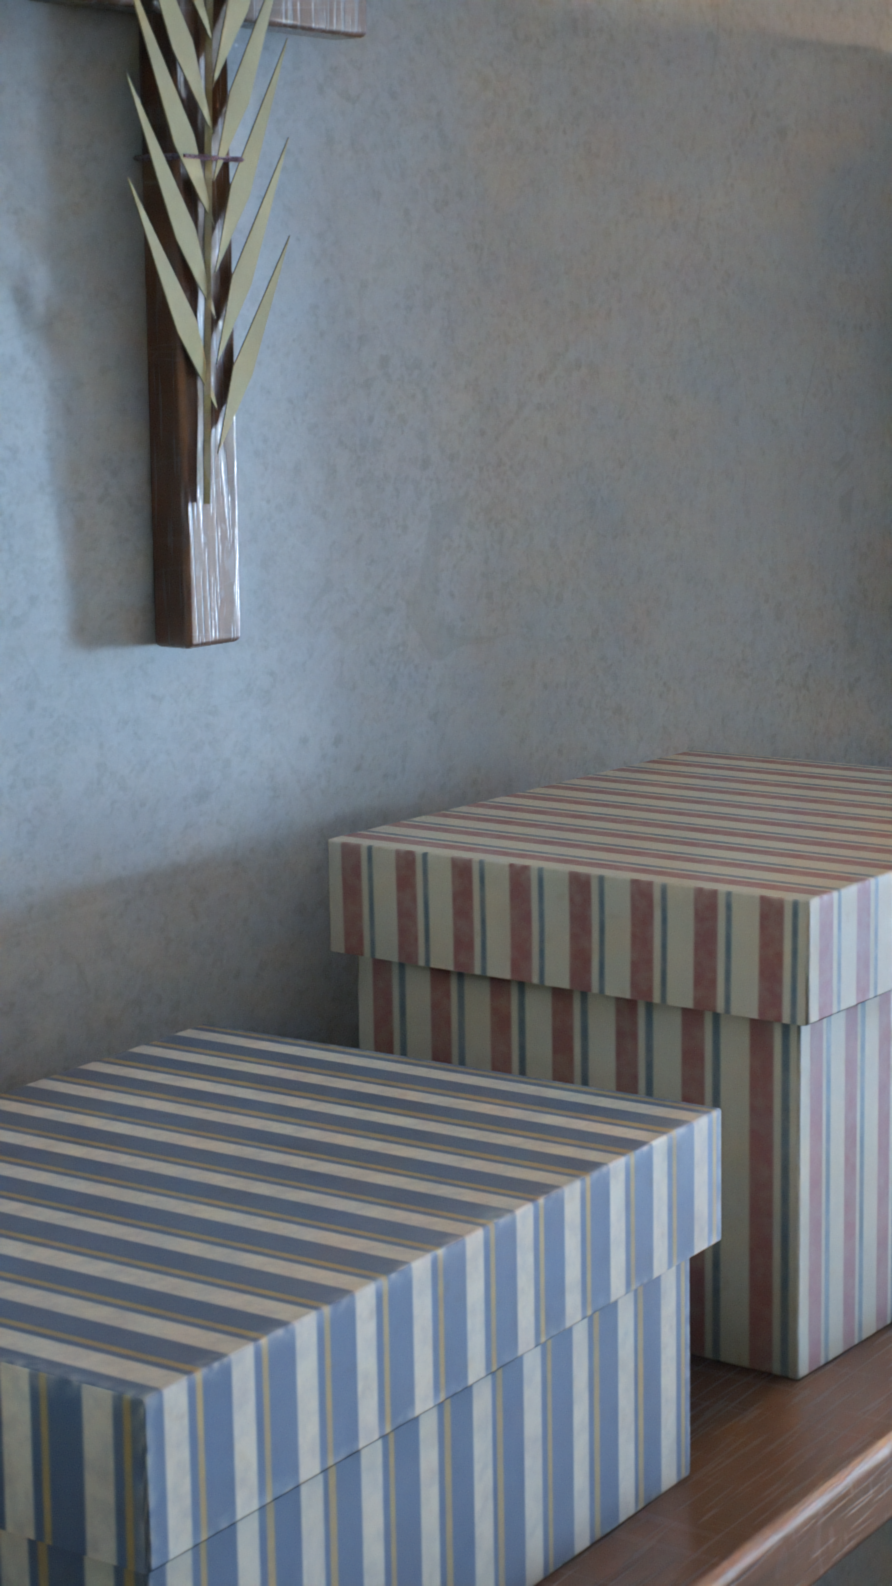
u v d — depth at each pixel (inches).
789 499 31.84
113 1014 22.56
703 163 29.53
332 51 23.95
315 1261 16.28
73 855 21.99
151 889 22.83
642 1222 18.52
